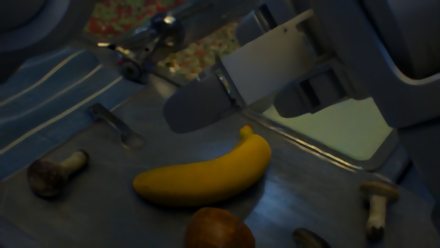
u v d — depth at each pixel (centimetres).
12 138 53.8
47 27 18.4
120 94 62.1
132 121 58.7
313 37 27.3
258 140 52.9
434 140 15.1
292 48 26.5
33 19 18.3
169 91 63.8
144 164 53.5
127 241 45.8
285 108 39.6
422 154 15.8
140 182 48.6
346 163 56.4
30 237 45.3
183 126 29.5
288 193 52.4
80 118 57.9
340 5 15.7
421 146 15.7
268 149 53.0
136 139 56.4
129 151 54.8
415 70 15.5
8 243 48.3
